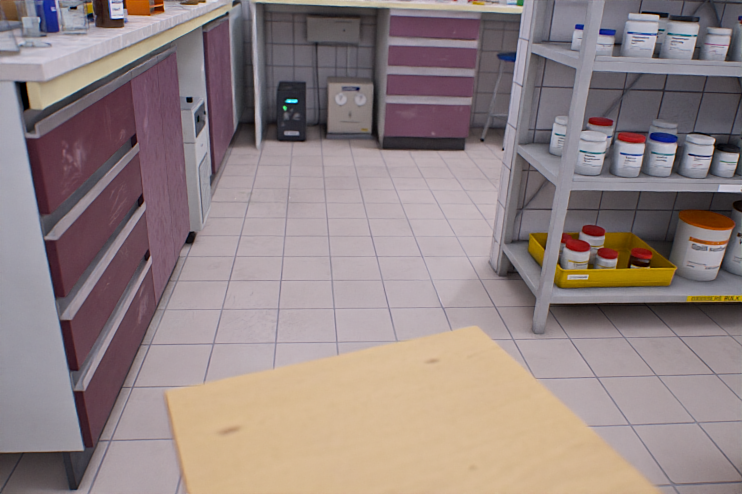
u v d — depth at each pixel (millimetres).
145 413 1562
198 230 2478
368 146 4042
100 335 1376
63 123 1125
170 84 2009
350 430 693
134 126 1591
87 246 1251
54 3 1344
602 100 2151
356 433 689
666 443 1540
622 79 2126
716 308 2204
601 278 1989
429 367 811
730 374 1829
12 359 1177
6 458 1398
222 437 673
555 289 1982
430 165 3703
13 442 1257
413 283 2283
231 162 3586
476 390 770
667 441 1547
